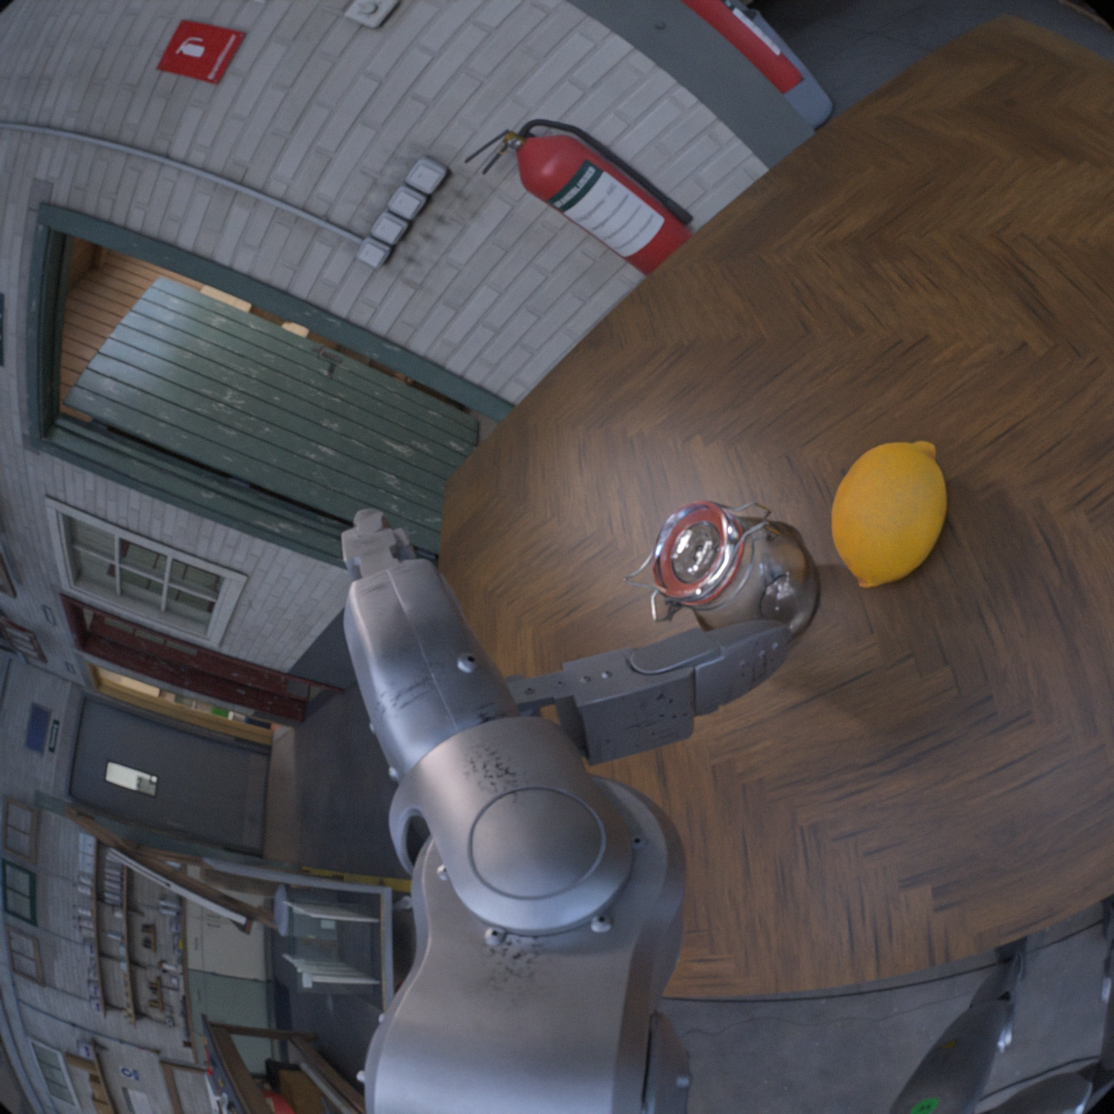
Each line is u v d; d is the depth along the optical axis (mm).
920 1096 183
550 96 863
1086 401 217
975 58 266
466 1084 51
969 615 271
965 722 252
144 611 2723
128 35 436
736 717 395
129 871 3558
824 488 394
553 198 952
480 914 85
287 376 2413
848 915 259
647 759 449
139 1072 2101
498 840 95
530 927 81
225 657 3195
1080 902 133
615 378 686
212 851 3063
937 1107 151
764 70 892
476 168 1008
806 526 399
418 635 152
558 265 1243
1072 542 218
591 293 1314
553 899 84
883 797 279
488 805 103
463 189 1054
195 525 2043
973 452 293
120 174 788
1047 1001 350
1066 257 224
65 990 2166
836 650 346
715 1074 822
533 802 102
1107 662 180
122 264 2165
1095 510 206
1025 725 217
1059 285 233
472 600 795
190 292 2186
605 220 985
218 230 1028
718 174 1012
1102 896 121
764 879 320
